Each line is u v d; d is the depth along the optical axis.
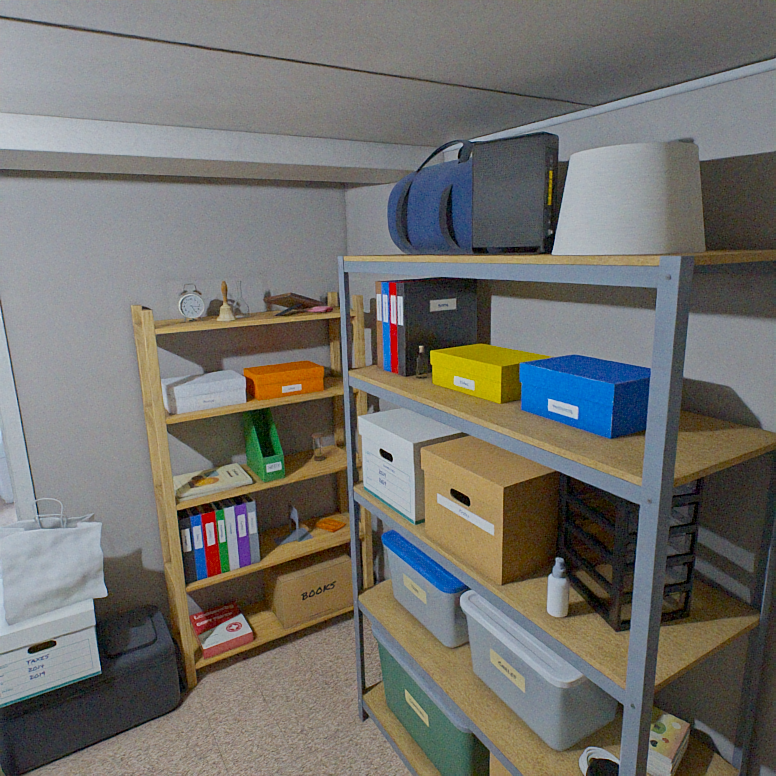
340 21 0.897
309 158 1.817
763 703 1.344
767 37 1.018
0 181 2.061
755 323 1.242
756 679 1.317
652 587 1.013
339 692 2.421
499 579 1.425
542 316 1.772
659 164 1.061
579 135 1.563
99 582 2.108
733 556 1.357
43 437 2.280
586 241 1.126
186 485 2.420
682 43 1.038
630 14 0.899
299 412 2.841
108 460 2.421
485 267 1.275
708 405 1.358
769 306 1.213
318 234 2.723
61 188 2.160
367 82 1.232
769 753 1.348
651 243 1.073
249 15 0.865
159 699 2.289
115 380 2.379
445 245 1.558
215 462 2.665
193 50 0.997
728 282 1.279
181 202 2.386
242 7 0.836
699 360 1.361
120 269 2.313
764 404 1.249
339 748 2.150
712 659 1.440
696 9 0.886
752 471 1.291
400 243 1.752
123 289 2.332
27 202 2.114
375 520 2.966
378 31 0.943
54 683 2.020
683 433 1.229
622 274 0.979
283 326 2.716
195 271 2.464
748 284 1.243
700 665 1.472
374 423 1.870
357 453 2.823
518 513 1.409
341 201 2.753
